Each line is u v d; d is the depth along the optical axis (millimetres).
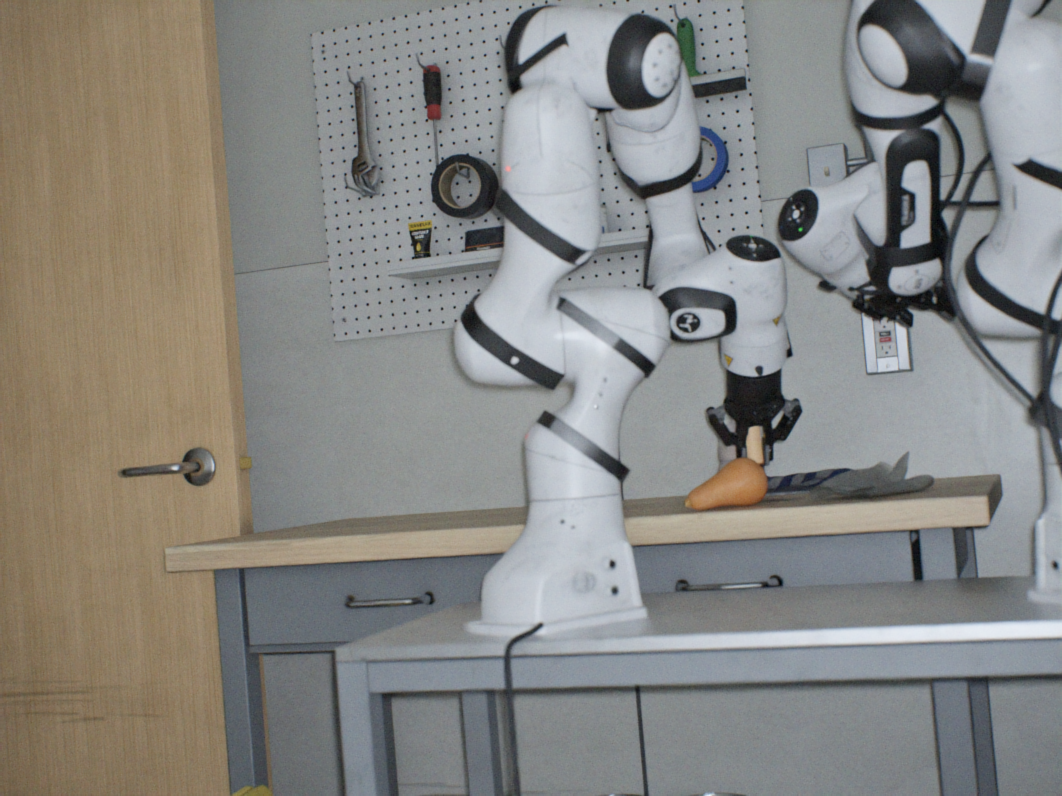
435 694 2668
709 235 2474
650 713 2525
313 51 2742
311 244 2766
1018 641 1344
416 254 2596
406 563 2081
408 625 1724
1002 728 2322
